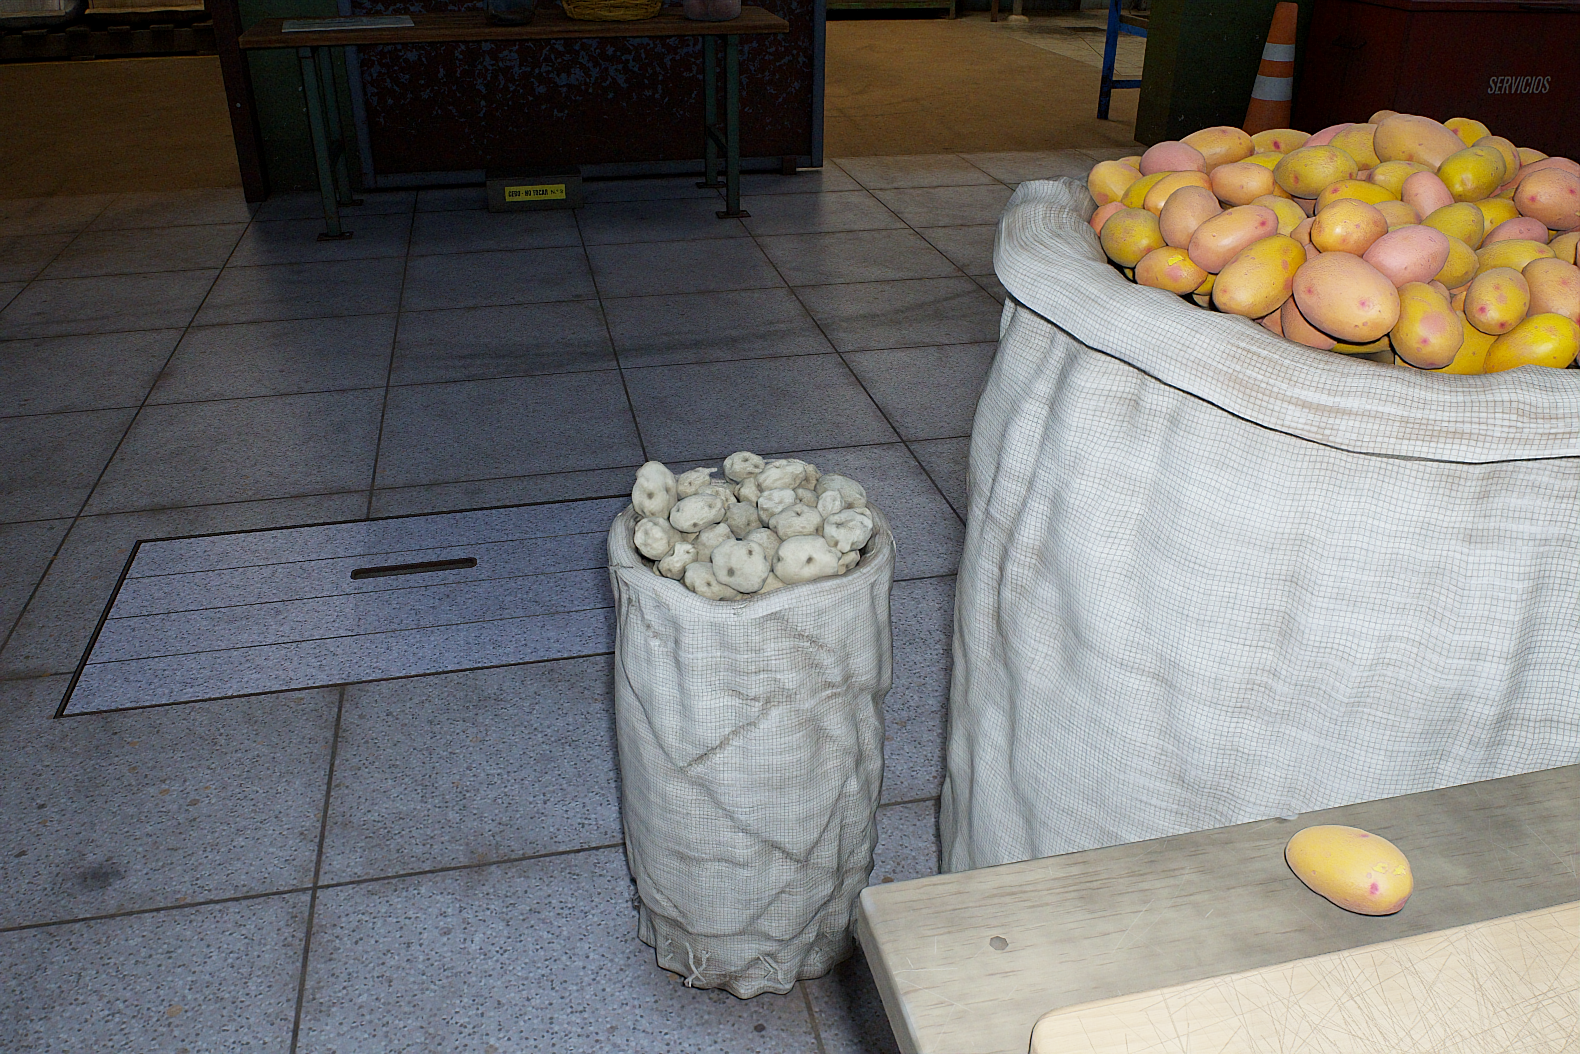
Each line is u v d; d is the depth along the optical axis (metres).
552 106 3.341
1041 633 0.697
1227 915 0.410
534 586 1.550
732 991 0.961
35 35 5.470
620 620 0.854
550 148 3.392
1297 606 0.580
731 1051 0.948
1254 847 0.438
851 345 2.312
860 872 0.961
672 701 0.834
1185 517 0.599
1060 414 0.652
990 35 6.395
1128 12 7.494
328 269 2.716
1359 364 0.542
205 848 1.134
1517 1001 0.358
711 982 0.962
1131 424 0.624
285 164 3.312
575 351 2.274
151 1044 0.943
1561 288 0.545
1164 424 0.609
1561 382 0.512
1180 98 3.789
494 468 1.842
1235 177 0.666
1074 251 0.652
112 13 5.531
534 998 0.990
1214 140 0.765
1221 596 0.595
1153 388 0.606
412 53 3.201
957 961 0.393
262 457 1.870
